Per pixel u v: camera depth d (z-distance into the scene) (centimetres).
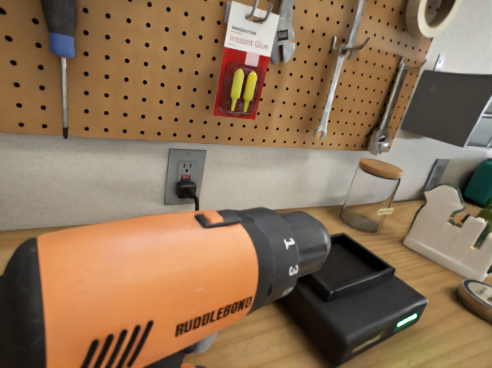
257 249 15.4
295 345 35.6
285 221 19.2
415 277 53.8
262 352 33.9
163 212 56.4
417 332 41.3
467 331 43.7
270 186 65.8
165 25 41.4
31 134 41.7
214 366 31.3
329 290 35.6
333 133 64.4
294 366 33.0
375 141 67.7
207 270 13.3
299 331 37.6
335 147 66.5
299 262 18.2
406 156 83.8
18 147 41.7
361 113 65.6
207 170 56.7
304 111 58.4
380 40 59.4
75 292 10.4
